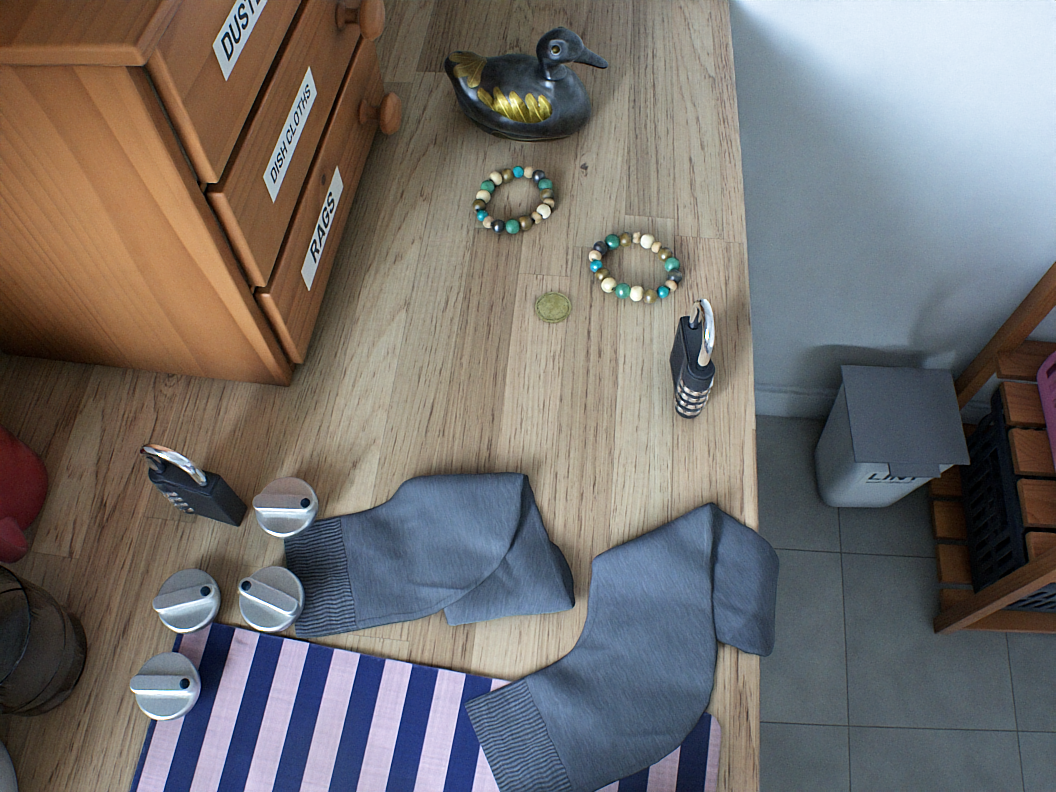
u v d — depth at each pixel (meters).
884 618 1.386
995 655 1.346
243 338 0.541
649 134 0.711
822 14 0.817
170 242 0.453
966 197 1.023
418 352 0.610
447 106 0.733
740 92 0.925
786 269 1.204
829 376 1.456
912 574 1.422
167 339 0.557
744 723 0.481
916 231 1.094
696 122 0.718
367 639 0.511
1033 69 0.834
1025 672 1.330
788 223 1.114
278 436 0.579
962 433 1.269
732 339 0.610
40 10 0.339
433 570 0.527
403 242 0.659
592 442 0.573
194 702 0.474
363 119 0.649
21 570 0.532
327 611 0.517
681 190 0.680
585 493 0.555
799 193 1.060
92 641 0.509
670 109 0.726
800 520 1.478
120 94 0.353
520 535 0.537
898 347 1.351
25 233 0.461
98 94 0.354
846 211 1.078
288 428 0.582
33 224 0.452
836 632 1.378
